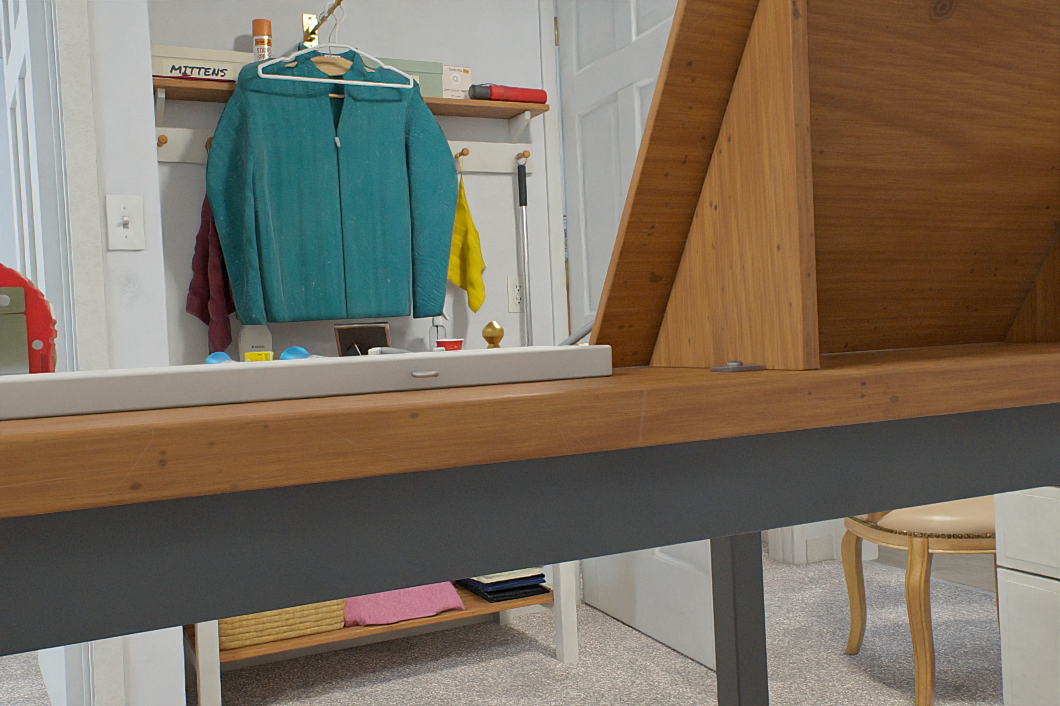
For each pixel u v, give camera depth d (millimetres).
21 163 2529
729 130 588
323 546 457
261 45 2712
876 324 758
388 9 2971
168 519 428
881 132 655
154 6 2690
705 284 616
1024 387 599
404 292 2750
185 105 2722
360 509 465
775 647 2734
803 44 542
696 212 621
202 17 2742
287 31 2842
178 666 2171
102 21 2108
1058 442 672
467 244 2974
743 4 562
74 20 2072
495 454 449
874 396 548
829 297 721
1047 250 792
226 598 439
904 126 661
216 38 2758
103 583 417
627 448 527
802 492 578
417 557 477
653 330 669
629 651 2753
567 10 3134
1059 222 779
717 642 1192
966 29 638
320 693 2545
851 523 2459
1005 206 744
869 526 2336
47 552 408
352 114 2717
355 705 2450
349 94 2693
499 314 3125
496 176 3122
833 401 535
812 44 596
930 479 622
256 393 487
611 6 2892
